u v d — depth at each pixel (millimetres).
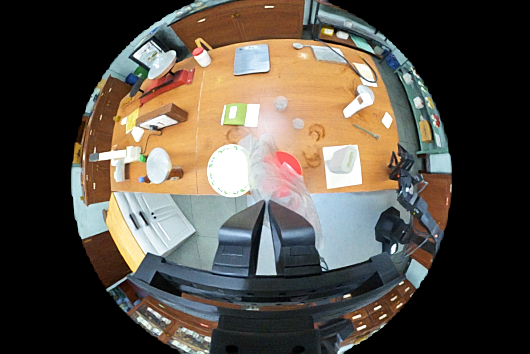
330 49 430
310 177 490
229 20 814
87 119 705
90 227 896
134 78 1422
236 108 487
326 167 479
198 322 814
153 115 427
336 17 706
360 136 455
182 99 539
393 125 424
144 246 786
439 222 515
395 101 1099
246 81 499
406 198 259
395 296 624
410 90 890
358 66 409
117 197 792
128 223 773
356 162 463
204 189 542
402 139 1131
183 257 1562
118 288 1626
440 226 477
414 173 1119
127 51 659
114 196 762
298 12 663
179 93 540
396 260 1188
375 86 422
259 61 469
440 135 557
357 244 521
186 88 535
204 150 534
